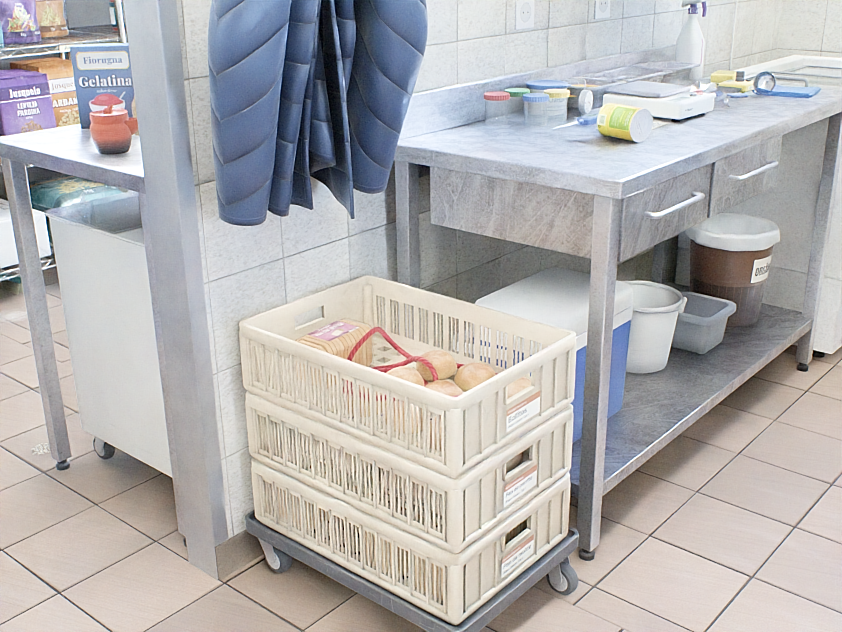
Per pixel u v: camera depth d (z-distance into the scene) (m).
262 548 2.296
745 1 3.652
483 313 2.094
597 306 2.035
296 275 2.185
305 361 1.917
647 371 2.756
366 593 1.972
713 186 2.302
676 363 2.821
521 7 2.587
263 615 2.095
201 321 2.004
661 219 2.131
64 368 3.299
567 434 2.022
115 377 2.463
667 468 2.647
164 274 1.994
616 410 2.529
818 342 3.249
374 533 1.940
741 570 2.223
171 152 1.859
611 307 2.045
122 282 2.311
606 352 2.074
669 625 2.049
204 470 2.111
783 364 3.266
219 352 2.063
